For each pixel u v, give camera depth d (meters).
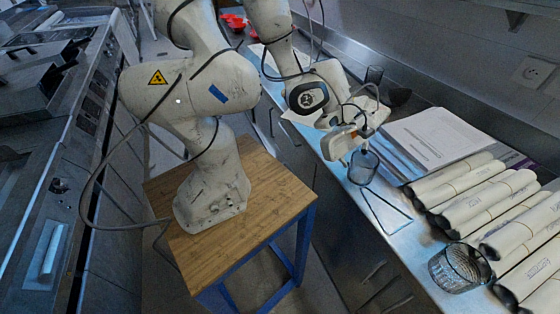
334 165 0.755
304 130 0.894
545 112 0.720
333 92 0.536
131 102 0.367
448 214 0.535
